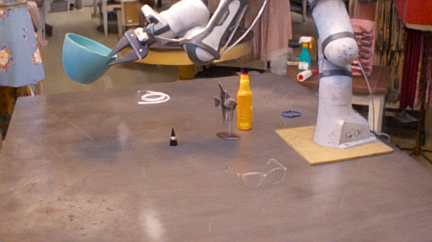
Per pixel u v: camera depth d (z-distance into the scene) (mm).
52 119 2100
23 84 2624
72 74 1628
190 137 1886
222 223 1314
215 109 2180
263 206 1393
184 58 4231
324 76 1717
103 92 2455
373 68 3474
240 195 1457
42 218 1332
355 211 1344
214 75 5677
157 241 1236
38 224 1301
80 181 1551
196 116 2101
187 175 1587
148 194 1471
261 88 2460
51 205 1403
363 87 3051
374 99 3084
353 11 3997
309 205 1388
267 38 5312
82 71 1611
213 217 1344
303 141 1799
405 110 4449
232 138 1852
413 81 3933
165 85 2542
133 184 1532
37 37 3596
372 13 3974
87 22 10548
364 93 3118
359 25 3278
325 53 1638
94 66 1609
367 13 3990
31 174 1595
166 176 1583
